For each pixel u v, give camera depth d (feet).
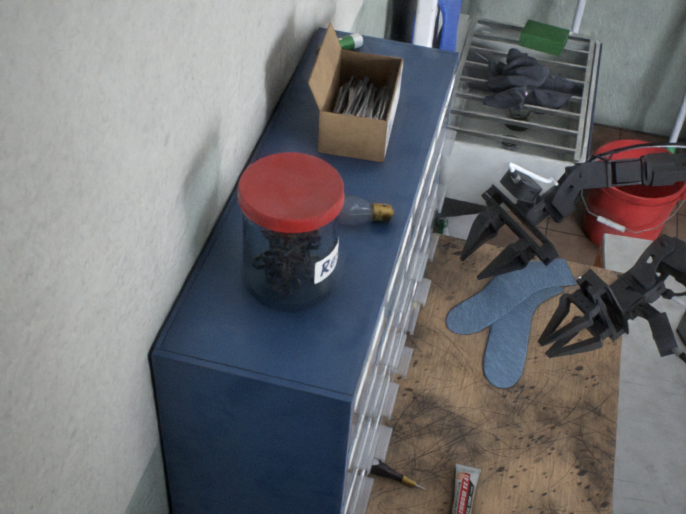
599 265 6.441
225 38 2.346
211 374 2.252
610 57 10.646
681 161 4.745
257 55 2.656
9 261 1.511
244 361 2.256
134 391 2.236
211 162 2.444
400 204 2.672
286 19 2.885
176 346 2.279
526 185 4.454
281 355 2.273
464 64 7.856
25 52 1.425
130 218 1.975
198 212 2.425
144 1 1.814
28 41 1.427
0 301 1.511
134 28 1.794
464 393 4.702
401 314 3.166
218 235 2.552
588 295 4.322
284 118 2.926
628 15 10.262
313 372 2.242
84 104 1.653
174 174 2.184
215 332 2.314
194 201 2.373
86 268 1.810
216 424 2.392
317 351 2.287
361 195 2.691
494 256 5.388
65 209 1.667
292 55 3.054
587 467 4.438
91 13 1.609
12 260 1.520
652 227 9.413
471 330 4.983
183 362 2.249
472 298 5.143
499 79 7.579
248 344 2.293
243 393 2.271
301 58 3.185
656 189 9.839
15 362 1.607
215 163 2.481
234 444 2.434
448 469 4.394
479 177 7.372
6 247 1.492
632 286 4.324
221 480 2.572
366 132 2.733
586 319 4.231
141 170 1.979
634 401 5.389
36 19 1.437
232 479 2.554
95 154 1.740
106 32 1.680
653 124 11.086
